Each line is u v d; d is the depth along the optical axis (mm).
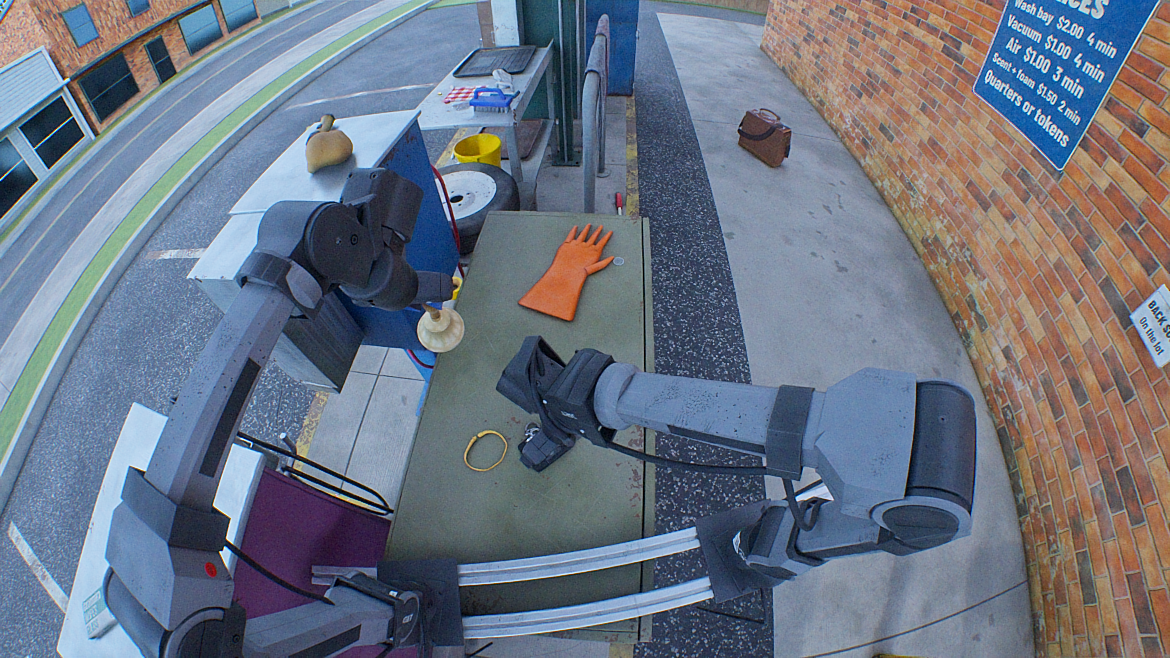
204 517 133
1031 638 709
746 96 3600
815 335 1795
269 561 381
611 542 536
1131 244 625
